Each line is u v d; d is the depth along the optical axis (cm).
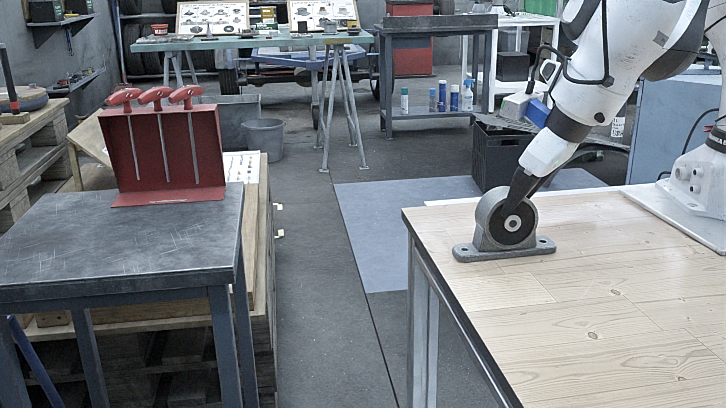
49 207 115.2
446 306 87.7
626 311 74.8
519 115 80.3
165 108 115.0
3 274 89.5
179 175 122.0
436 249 92.4
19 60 428.9
